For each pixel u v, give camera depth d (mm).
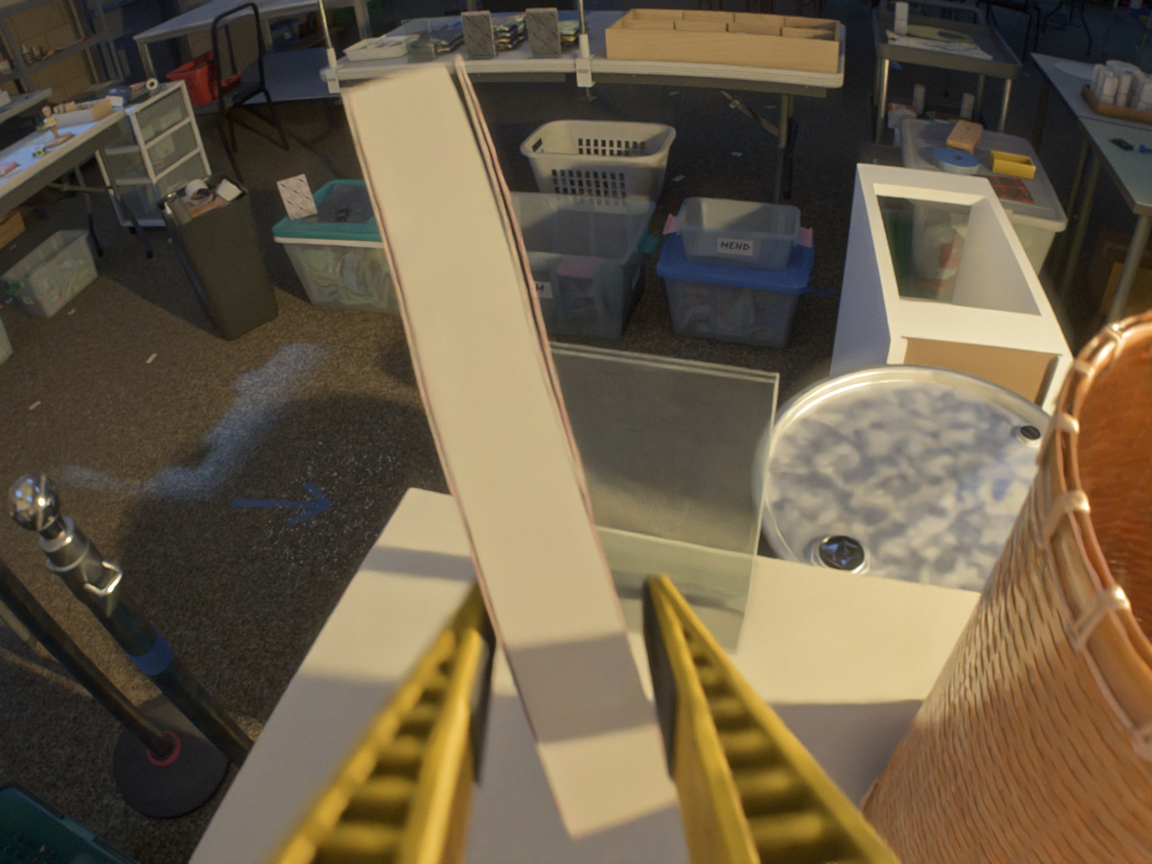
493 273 131
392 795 79
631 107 3944
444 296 130
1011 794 222
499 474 126
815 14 5625
